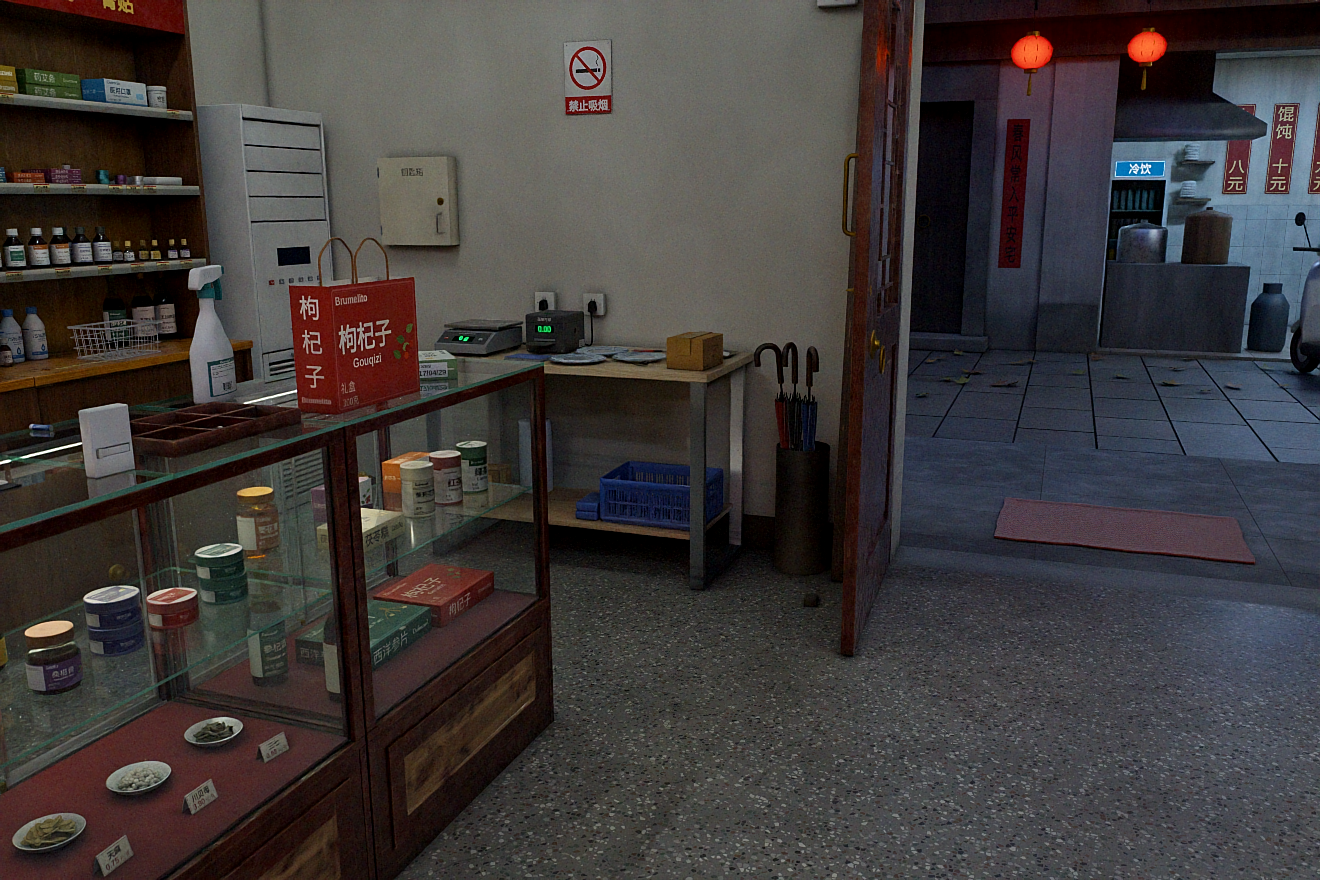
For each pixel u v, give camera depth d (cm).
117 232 397.9
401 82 444.8
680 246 417.0
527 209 436.7
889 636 344.0
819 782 257.2
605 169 421.2
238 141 411.2
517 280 445.0
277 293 435.7
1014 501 496.6
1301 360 878.3
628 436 442.1
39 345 358.0
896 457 408.6
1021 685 308.6
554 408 451.5
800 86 388.3
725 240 410.2
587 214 427.9
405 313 218.2
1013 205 990.3
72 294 381.8
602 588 387.8
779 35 387.1
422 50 438.3
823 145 389.8
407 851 224.3
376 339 209.6
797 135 392.3
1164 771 261.3
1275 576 397.8
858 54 378.9
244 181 414.1
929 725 285.1
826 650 333.4
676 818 242.2
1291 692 303.2
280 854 184.8
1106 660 325.2
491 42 426.9
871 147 294.2
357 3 444.3
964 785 255.5
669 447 436.6
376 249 466.0
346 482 195.2
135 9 366.9
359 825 207.3
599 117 417.6
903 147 366.2
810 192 395.0
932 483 532.1
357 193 463.5
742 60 393.6
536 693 275.7
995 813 243.7
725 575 401.0
